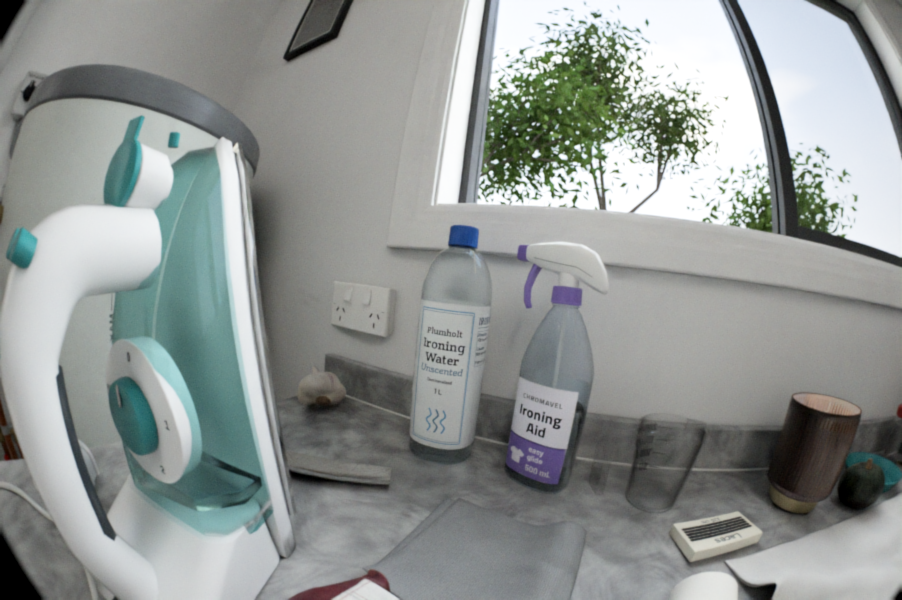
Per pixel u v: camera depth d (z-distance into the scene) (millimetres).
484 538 194
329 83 546
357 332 485
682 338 323
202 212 135
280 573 122
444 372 307
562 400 264
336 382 403
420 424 315
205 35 513
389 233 447
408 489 257
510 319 400
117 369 89
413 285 451
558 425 264
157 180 88
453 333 306
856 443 171
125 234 74
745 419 282
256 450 137
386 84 488
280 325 558
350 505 217
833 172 296
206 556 81
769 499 183
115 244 69
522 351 393
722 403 297
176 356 136
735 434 269
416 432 318
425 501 243
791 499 150
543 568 152
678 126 5725
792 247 256
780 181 326
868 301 191
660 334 334
